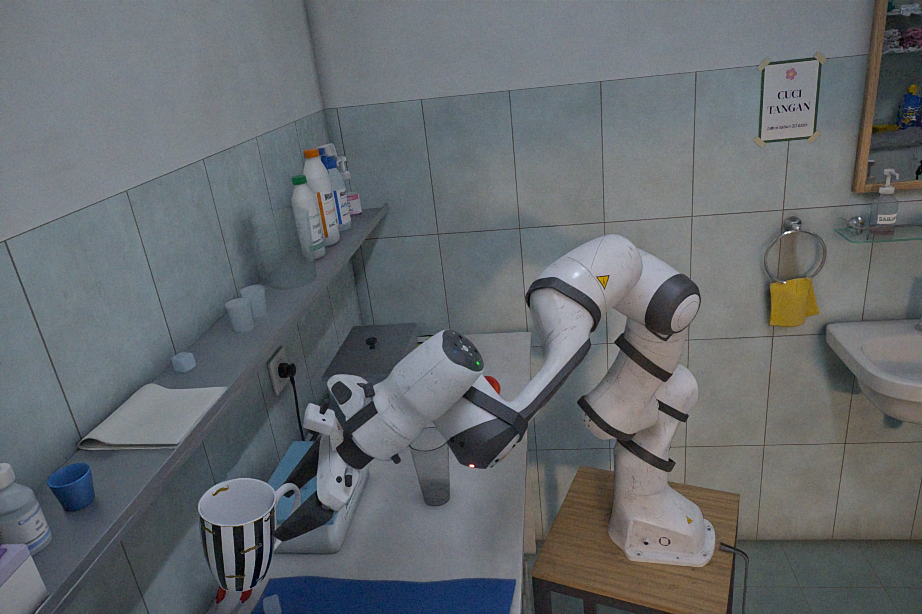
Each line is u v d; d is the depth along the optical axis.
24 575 0.601
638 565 1.376
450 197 1.985
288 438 1.553
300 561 1.252
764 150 1.832
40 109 0.850
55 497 0.787
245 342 1.150
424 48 1.828
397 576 1.192
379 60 1.854
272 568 1.243
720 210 1.909
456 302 2.118
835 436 2.151
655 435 1.342
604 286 0.973
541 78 1.824
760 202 1.888
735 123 1.813
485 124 1.890
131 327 1.007
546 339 0.966
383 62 1.855
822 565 2.211
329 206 1.618
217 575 0.860
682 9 1.719
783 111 1.786
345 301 2.022
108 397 0.947
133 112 1.040
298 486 0.942
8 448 0.773
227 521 0.916
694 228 1.938
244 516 0.924
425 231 2.036
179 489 1.108
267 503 0.905
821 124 1.789
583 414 1.305
